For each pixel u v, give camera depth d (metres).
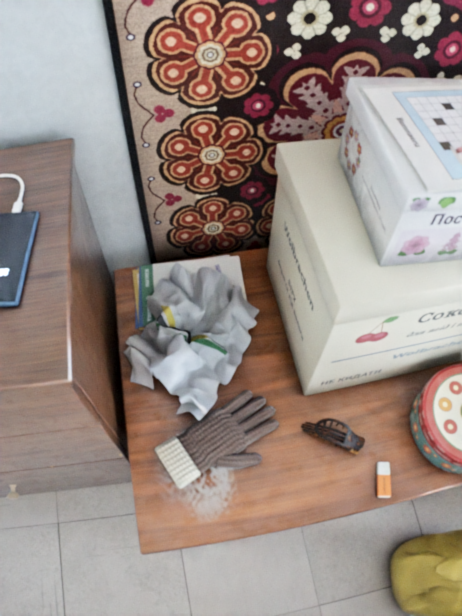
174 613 0.997
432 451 0.775
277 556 1.071
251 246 1.131
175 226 1.024
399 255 0.598
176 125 0.797
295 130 0.851
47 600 0.998
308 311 0.754
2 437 0.682
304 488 0.784
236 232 1.077
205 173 0.908
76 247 0.724
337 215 0.663
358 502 0.770
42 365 0.528
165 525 0.747
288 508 0.765
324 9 0.649
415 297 0.606
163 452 0.795
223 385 0.882
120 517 1.112
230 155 0.878
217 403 0.863
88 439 0.748
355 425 0.844
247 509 0.764
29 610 0.983
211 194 0.960
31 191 0.672
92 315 0.783
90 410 0.652
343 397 0.872
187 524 0.749
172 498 0.771
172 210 0.980
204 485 0.784
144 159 0.848
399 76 0.771
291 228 0.771
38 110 0.719
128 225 1.003
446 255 0.612
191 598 1.016
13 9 0.571
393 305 0.612
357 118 0.620
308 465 0.805
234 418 0.833
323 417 0.852
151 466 0.799
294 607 1.008
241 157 0.887
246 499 0.773
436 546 0.925
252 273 1.014
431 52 0.736
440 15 0.676
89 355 0.707
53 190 0.673
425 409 0.784
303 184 0.693
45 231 0.632
